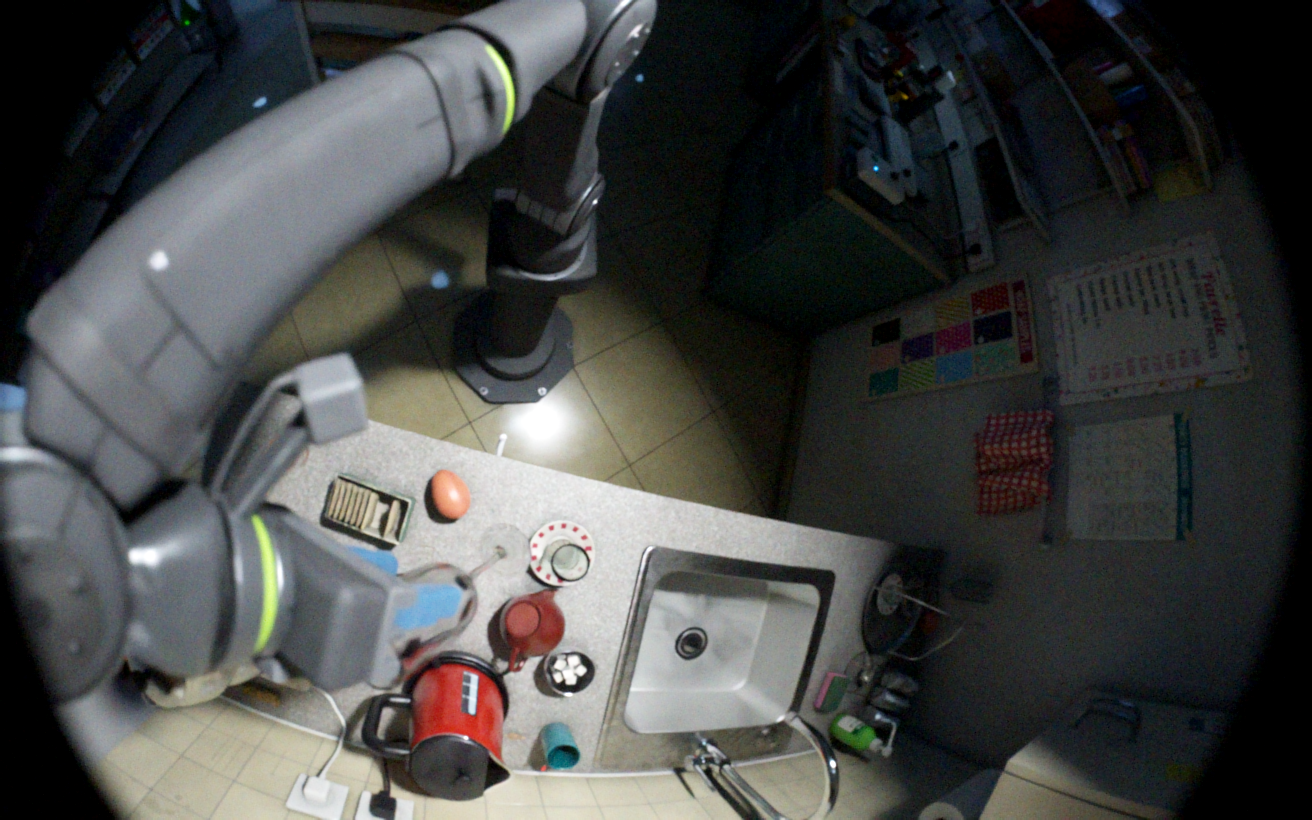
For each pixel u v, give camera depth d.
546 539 0.678
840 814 0.579
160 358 0.062
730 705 0.891
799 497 1.820
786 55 1.692
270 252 0.090
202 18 0.658
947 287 1.291
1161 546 0.482
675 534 0.772
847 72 1.215
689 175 1.938
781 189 1.365
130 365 0.053
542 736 0.623
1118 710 0.383
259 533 0.113
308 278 0.112
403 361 1.406
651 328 1.783
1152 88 0.355
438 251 1.475
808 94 1.312
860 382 1.644
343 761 0.452
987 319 1.105
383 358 1.377
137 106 0.635
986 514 0.954
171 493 0.084
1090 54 0.567
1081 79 0.534
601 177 0.595
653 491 1.725
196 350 0.074
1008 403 1.001
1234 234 0.284
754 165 1.644
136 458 0.057
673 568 0.763
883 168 0.980
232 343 0.086
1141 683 0.410
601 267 1.723
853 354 1.719
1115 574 0.580
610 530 0.728
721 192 2.000
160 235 0.054
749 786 0.601
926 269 1.249
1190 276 0.443
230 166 0.068
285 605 0.112
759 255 1.485
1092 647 0.571
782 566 0.851
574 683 0.641
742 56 2.239
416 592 0.161
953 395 1.204
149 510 0.071
